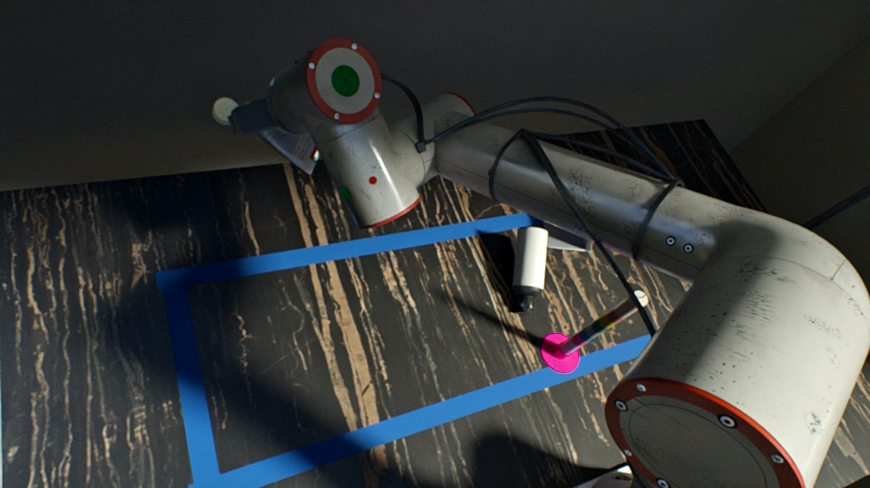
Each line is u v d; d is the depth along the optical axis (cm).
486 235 103.9
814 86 165.3
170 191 90.5
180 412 74.9
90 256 81.9
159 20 76.0
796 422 29.7
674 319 37.3
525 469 84.1
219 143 101.6
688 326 35.2
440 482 79.7
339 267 92.2
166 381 76.3
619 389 34.7
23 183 94.2
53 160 91.9
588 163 51.5
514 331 95.4
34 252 80.0
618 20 109.4
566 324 99.1
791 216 178.2
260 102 65.6
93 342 76.3
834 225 167.0
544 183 52.4
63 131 87.3
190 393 76.4
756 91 158.4
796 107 170.9
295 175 98.7
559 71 117.6
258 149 106.7
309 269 90.5
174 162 102.0
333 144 54.8
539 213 54.4
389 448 80.1
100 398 73.2
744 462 30.7
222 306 83.6
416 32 93.9
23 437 68.9
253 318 84.0
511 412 88.0
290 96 55.2
